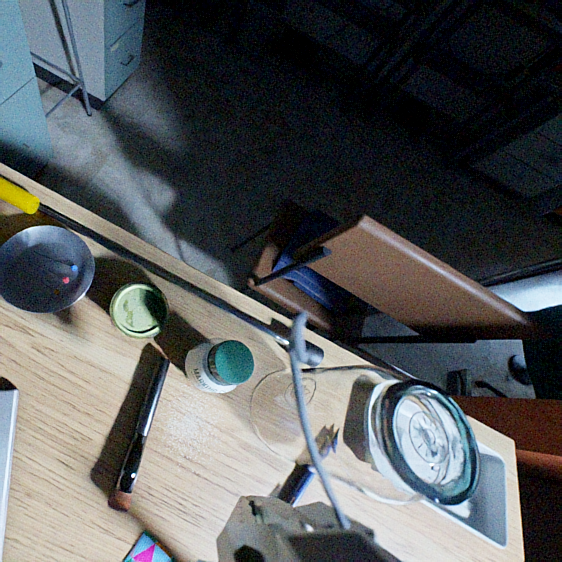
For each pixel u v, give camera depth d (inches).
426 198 75.99
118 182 55.82
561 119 66.22
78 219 13.17
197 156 62.98
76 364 10.95
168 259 13.47
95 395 10.71
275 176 66.20
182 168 60.77
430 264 18.15
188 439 10.88
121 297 11.09
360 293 24.62
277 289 33.50
